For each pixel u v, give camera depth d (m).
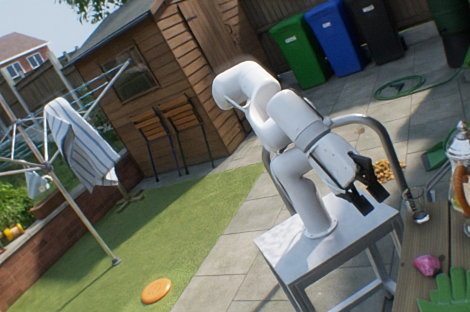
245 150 4.493
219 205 3.518
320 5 4.994
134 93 5.602
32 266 3.932
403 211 2.214
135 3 4.720
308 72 5.398
